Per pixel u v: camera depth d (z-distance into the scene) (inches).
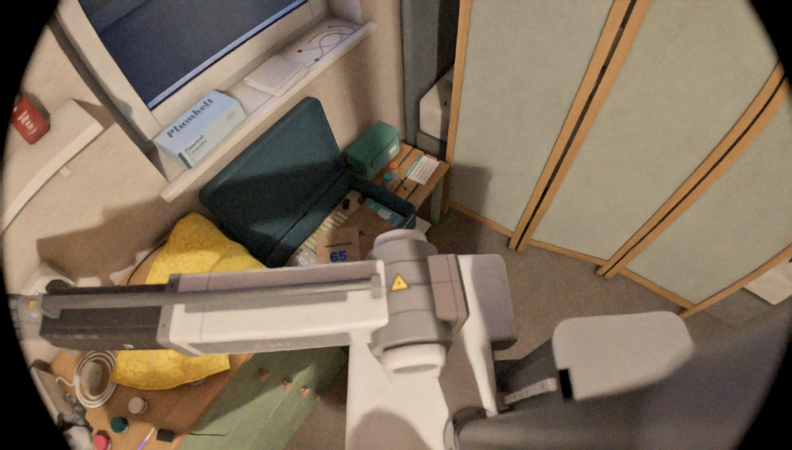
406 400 20.25
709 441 2.07
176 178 35.29
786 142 31.82
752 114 32.52
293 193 50.59
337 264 17.36
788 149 32.10
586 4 32.54
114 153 28.54
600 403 4.65
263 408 38.73
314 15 47.84
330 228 55.07
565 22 35.11
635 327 13.59
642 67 34.46
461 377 20.83
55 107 22.57
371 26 49.03
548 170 51.42
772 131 32.39
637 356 12.99
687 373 2.82
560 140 46.30
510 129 50.40
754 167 36.62
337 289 15.53
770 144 33.48
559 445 5.17
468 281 24.06
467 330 22.31
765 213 39.27
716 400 2.20
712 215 44.90
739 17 26.16
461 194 69.38
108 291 16.09
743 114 33.20
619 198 50.87
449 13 62.65
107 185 29.19
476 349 21.66
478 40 42.79
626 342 13.30
